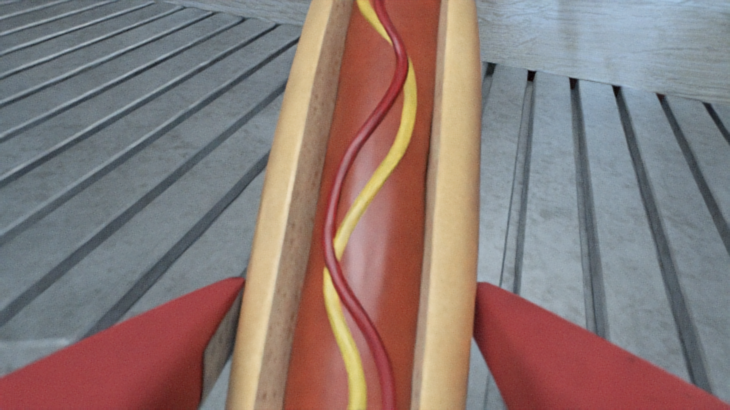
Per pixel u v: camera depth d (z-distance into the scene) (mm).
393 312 81
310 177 98
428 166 100
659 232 289
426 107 102
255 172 311
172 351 65
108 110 348
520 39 472
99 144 310
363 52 105
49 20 498
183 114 356
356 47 107
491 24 473
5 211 251
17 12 506
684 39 428
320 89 105
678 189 321
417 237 90
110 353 62
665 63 444
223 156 310
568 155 347
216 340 77
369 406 74
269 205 91
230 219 260
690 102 448
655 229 296
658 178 331
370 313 80
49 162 290
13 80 375
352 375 75
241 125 361
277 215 88
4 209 252
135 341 66
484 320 87
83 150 303
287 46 496
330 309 80
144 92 376
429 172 98
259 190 283
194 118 348
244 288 96
